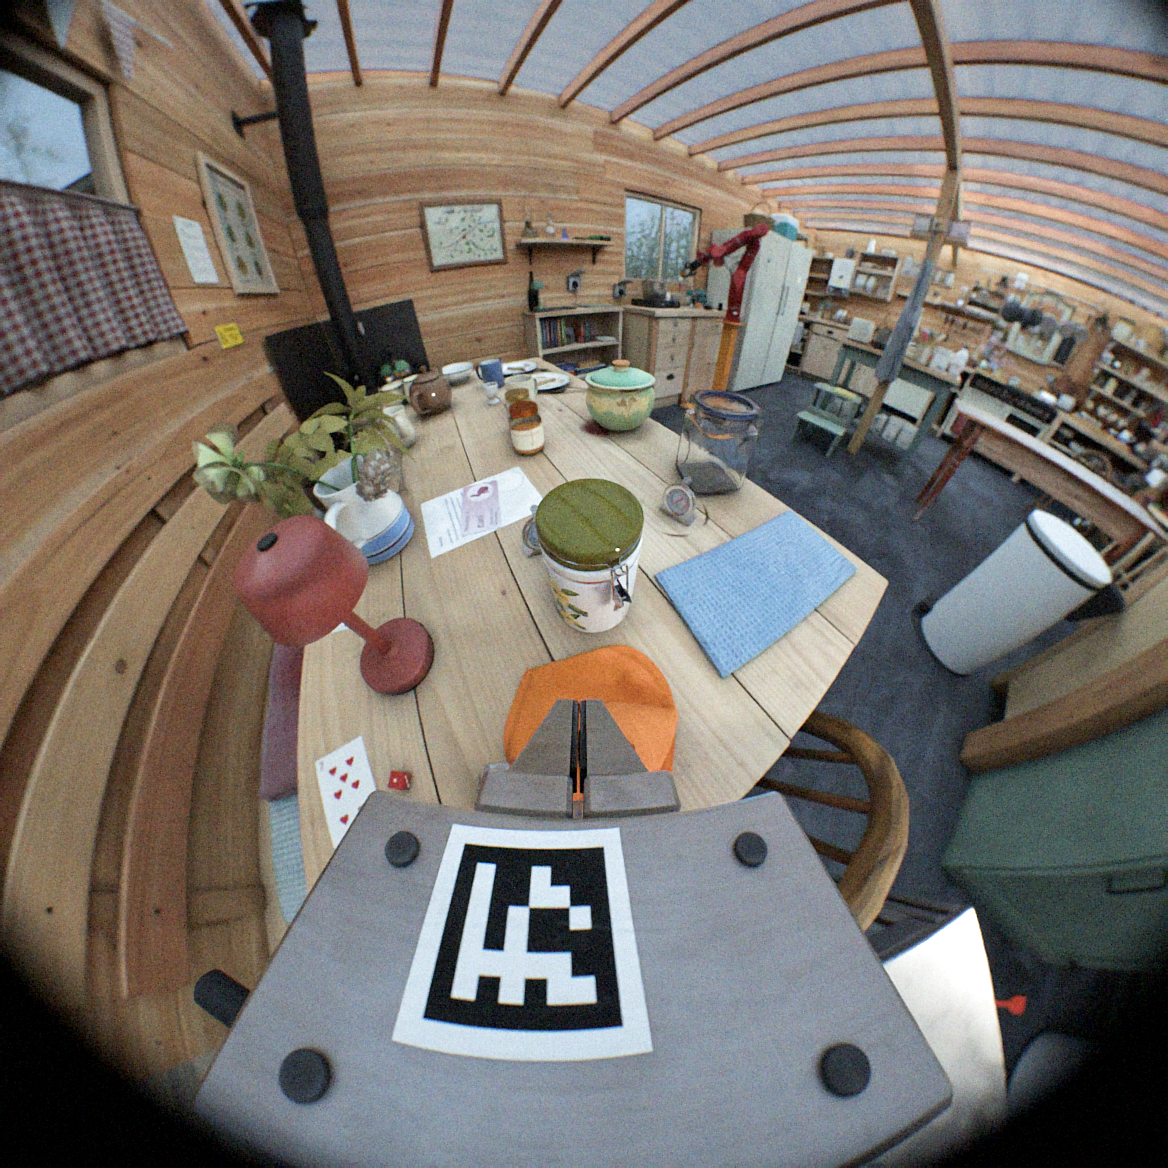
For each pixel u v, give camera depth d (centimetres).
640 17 53.1
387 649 24.6
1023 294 125.8
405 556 39.2
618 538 22.5
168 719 16.1
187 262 33.7
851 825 43.0
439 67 71.2
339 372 150.4
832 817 46.3
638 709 17.9
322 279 94.3
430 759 19.7
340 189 96.6
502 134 119.3
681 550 40.1
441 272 156.1
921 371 141.4
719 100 105.1
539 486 52.3
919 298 115.4
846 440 221.3
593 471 55.8
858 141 98.7
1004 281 133.6
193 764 16.2
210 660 28.5
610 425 64.2
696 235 232.4
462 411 82.1
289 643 13.7
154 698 16.4
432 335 176.3
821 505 153.2
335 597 15.8
